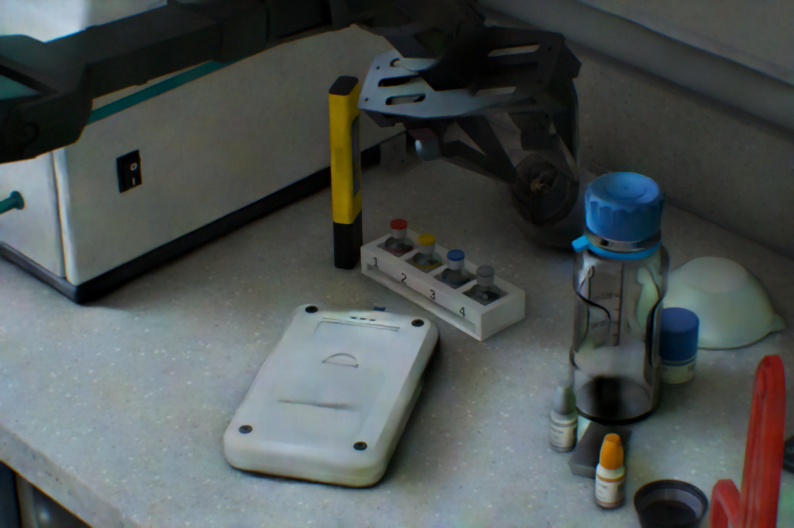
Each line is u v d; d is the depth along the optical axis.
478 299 1.597
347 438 1.445
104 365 1.574
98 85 1.086
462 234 1.728
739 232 1.716
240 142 1.698
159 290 1.663
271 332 1.608
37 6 1.574
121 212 1.633
